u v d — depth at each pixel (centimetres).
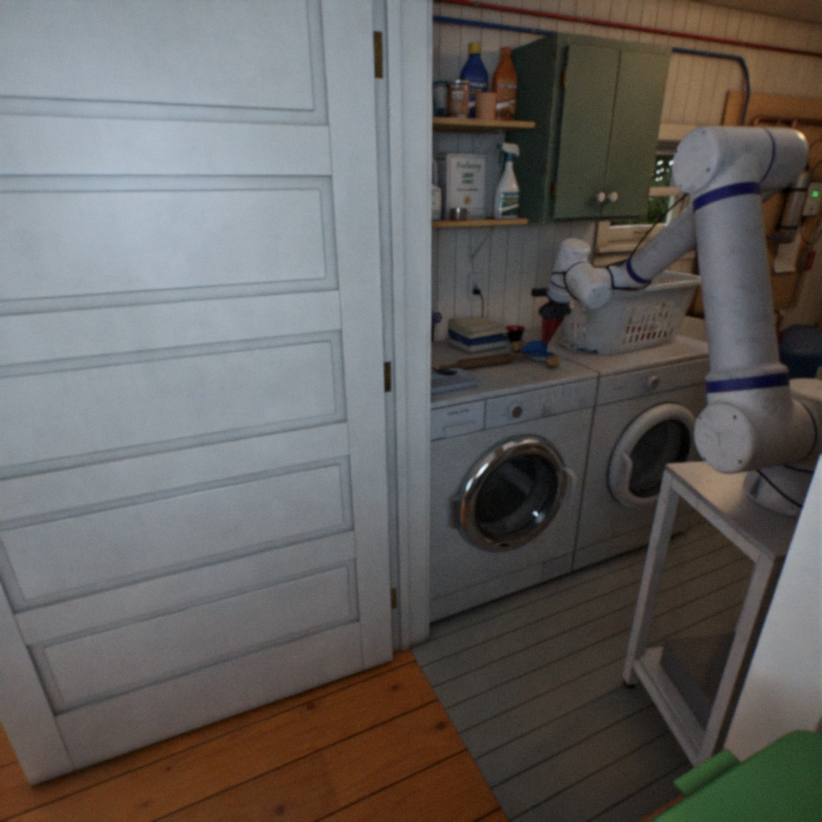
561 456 192.9
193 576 143.8
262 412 135.3
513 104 201.6
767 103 276.1
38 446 117.9
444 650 191.1
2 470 117.3
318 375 137.6
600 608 209.6
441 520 184.5
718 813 37.5
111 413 121.3
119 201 107.5
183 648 151.5
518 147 216.6
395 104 123.7
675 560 236.1
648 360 203.5
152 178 108.7
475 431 177.2
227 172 112.6
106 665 143.9
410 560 178.3
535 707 169.9
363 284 133.0
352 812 141.7
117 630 141.4
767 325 111.6
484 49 207.1
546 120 199.3
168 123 105.5
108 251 109.8
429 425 162.4
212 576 146.1
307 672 172.5
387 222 133.9
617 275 168.7
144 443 126.7
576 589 219.6
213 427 131.8
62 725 144.6
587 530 221.3
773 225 311.5
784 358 318.2
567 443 197.6
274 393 134.8
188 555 141.6
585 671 182.4
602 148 208.7
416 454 163.6
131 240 110.7
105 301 113.4
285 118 114.2
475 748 157.6
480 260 239.5
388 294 140.9
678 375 210.0
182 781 149.5
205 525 140.4
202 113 108.1
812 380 123.8
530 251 249.0
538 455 187.8
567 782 148.3
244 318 124.7
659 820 37.1
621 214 224.1
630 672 172.4
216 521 141.2
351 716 167.5
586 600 213.7
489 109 190.8
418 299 145.2
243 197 116.0
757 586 114.7
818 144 303.3
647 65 204.0
